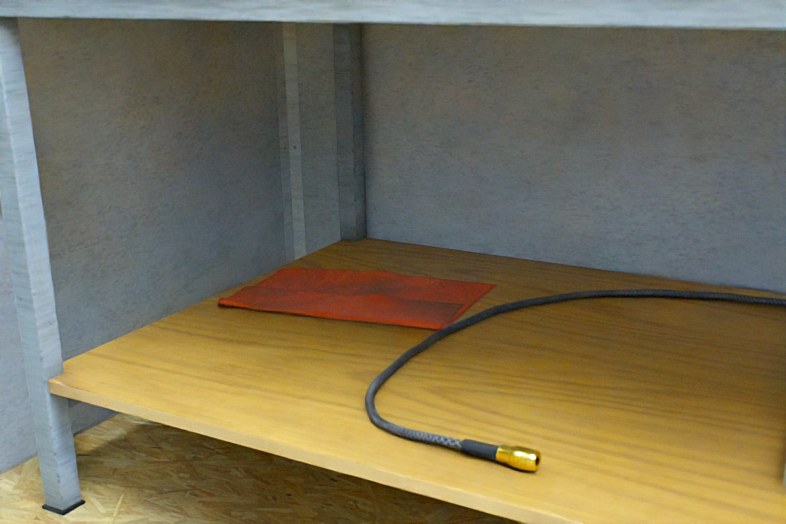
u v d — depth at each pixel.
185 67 2.057
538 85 2.005
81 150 1.882
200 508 1.710
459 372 1.598
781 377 1.533
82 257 1.925
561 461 1.328
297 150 2.348
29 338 1.619
